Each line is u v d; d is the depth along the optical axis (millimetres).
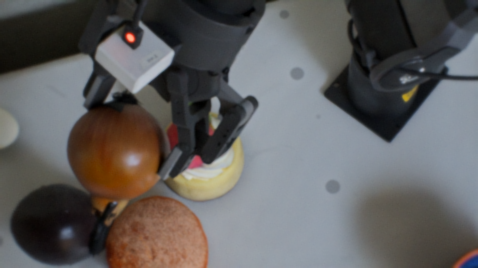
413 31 892
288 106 1041
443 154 1020
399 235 993
